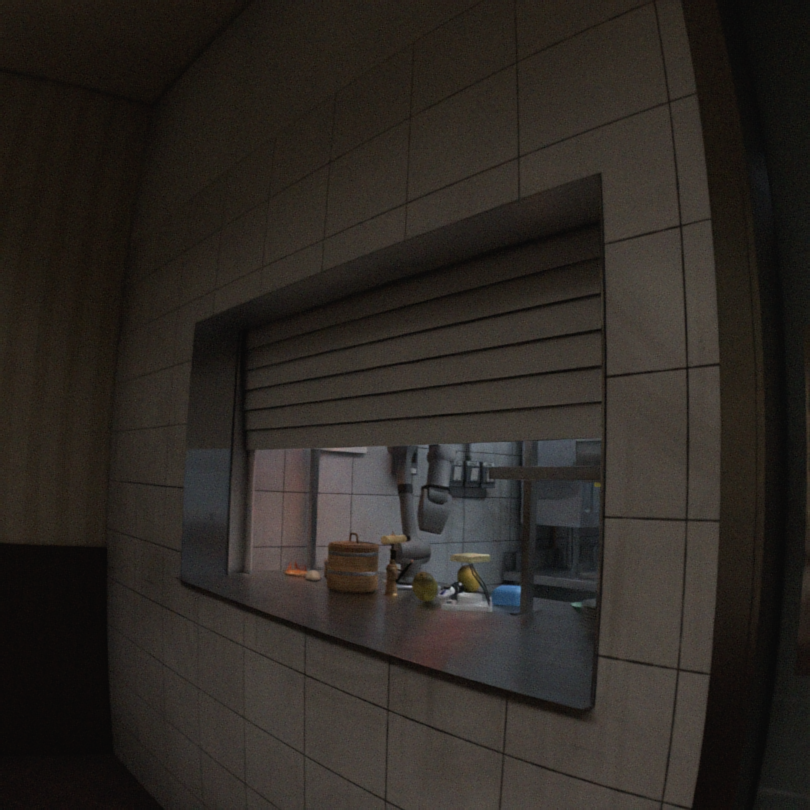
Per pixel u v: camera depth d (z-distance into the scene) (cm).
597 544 346.9
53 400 264.3
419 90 141.9
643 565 92.3
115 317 283.7
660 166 96.0
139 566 240.0
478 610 177.8
